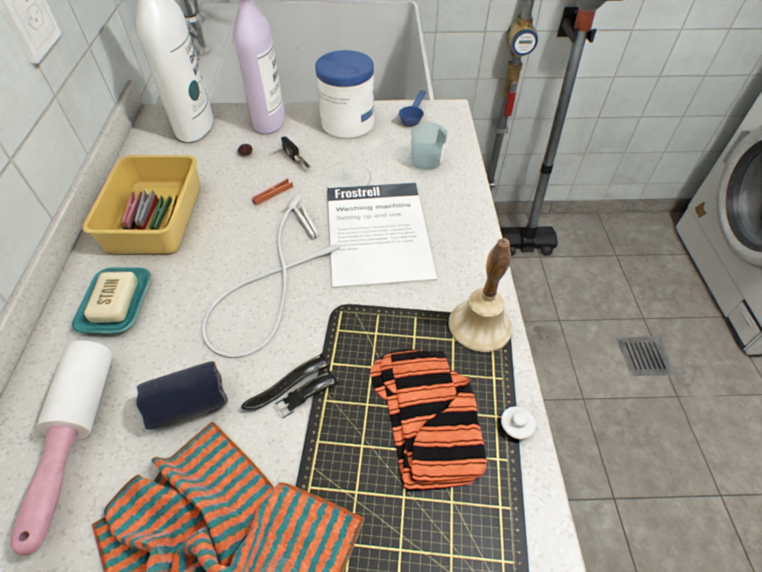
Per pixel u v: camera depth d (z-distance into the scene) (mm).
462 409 564
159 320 665
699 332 1728
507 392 597
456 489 527
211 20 1311
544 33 1518
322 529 500
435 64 1585
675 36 1536
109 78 885
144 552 489
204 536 469
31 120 677
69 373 558
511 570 480
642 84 1658
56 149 730
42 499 489
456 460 535
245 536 497
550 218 2082
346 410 583
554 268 1910
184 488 499
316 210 799
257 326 659
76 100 783
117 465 545
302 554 487
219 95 1138
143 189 826
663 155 1887
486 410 583
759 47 1571
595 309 1789
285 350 636
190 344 642
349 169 863
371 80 863
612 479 1417
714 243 1785
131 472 540
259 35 799
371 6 1395
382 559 486
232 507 514
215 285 702
